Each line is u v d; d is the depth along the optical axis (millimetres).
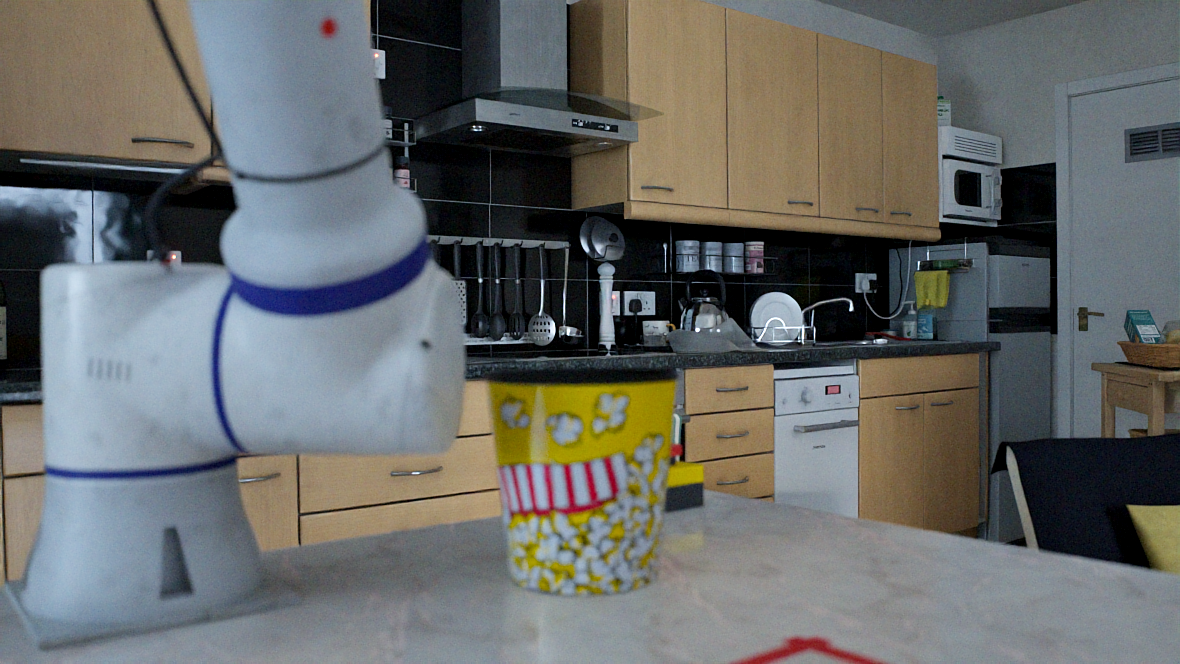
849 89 3858
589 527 852
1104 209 4174
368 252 712
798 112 3668
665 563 970
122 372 769
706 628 764
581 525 851
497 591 875
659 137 3238
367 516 2317
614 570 862
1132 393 3128
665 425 887
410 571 946
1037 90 4403
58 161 2202
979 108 4636
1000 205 4443
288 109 653
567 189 3397
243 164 684
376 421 770
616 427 846
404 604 835
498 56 2958
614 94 3218
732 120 3450
